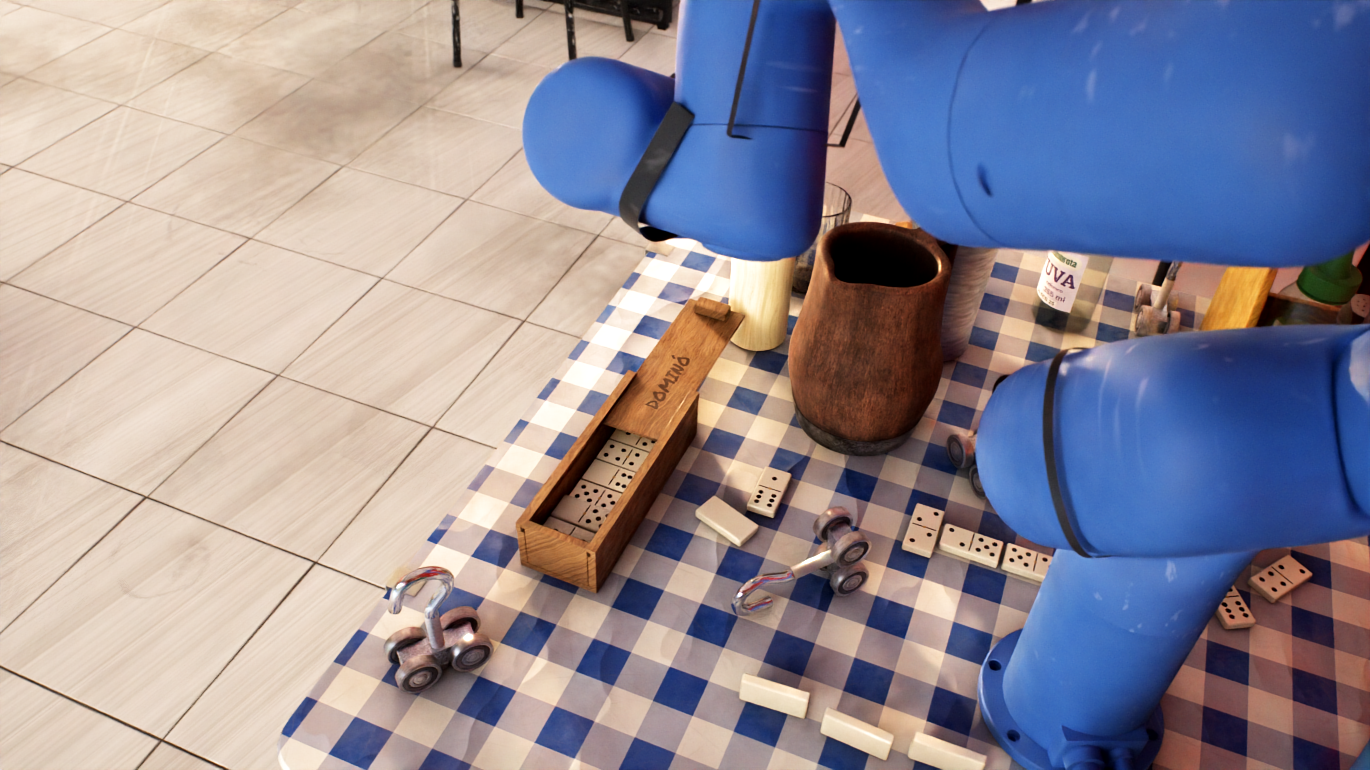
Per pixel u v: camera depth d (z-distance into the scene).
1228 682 0.774
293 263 2.324
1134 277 1.516
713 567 0.833
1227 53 0.276
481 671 0.757
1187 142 0.284
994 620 0.806
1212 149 0.280
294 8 3.269
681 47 0.499
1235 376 0.416
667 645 0.779
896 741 0.730
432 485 1.869
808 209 0.501
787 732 0.731
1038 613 0.683
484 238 2.420
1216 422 0.408
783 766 0.713
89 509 1.801
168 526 1.781
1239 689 0.770
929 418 0.966
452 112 2.838
